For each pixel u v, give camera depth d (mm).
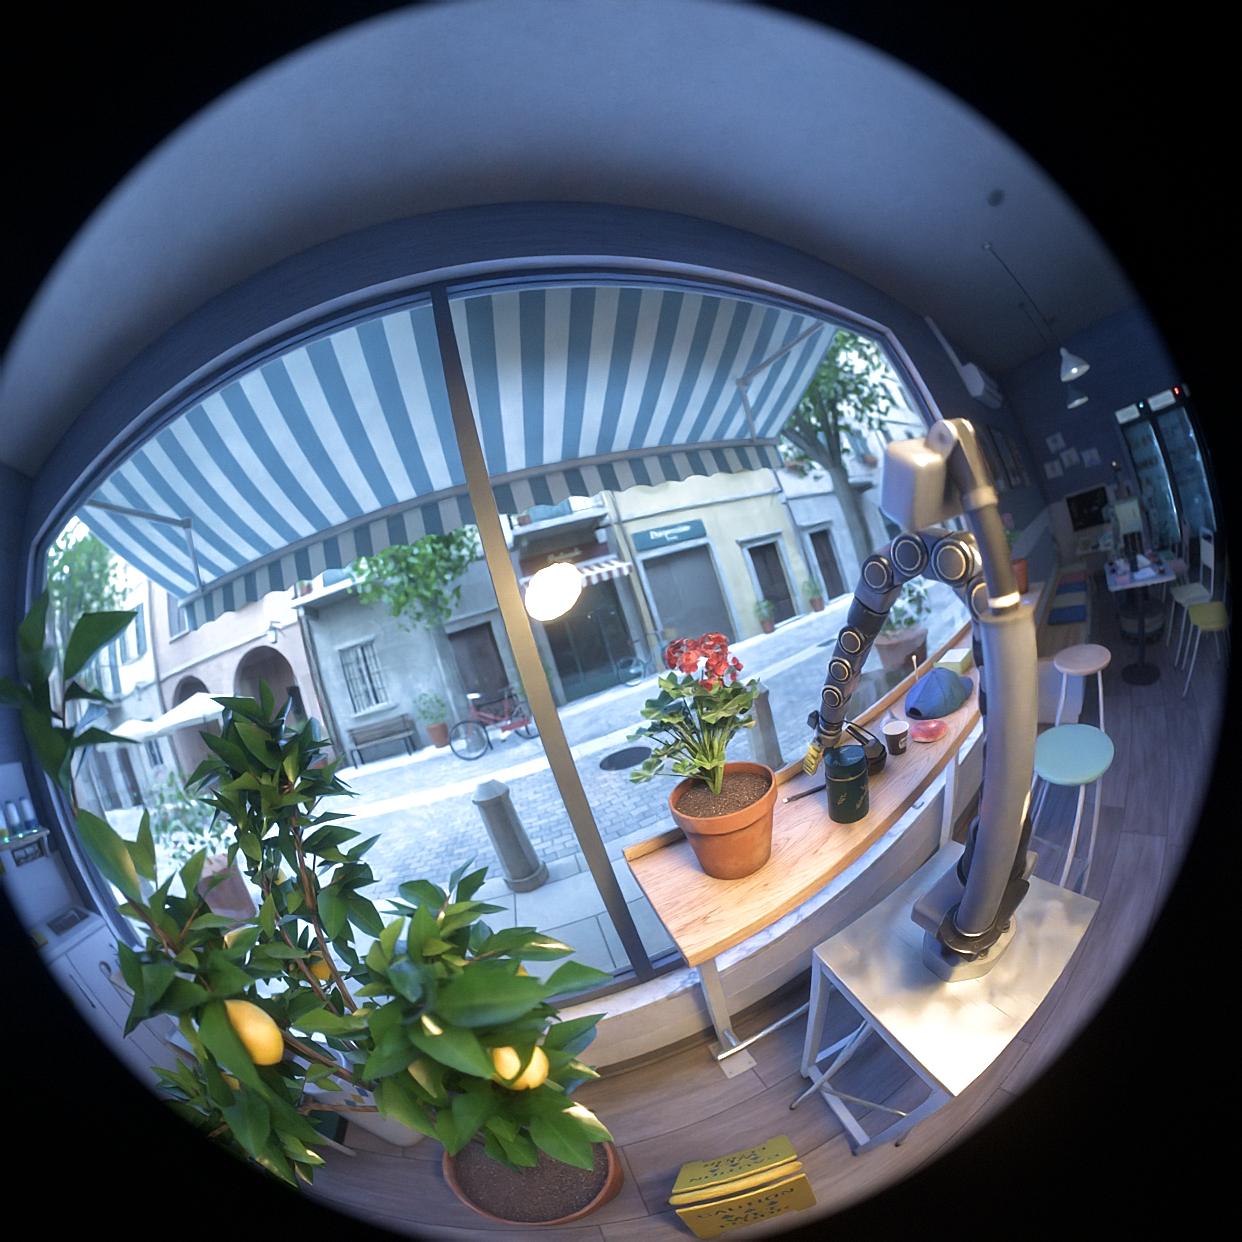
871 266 1136
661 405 2028
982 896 142
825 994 349
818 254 1146
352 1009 231
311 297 624
